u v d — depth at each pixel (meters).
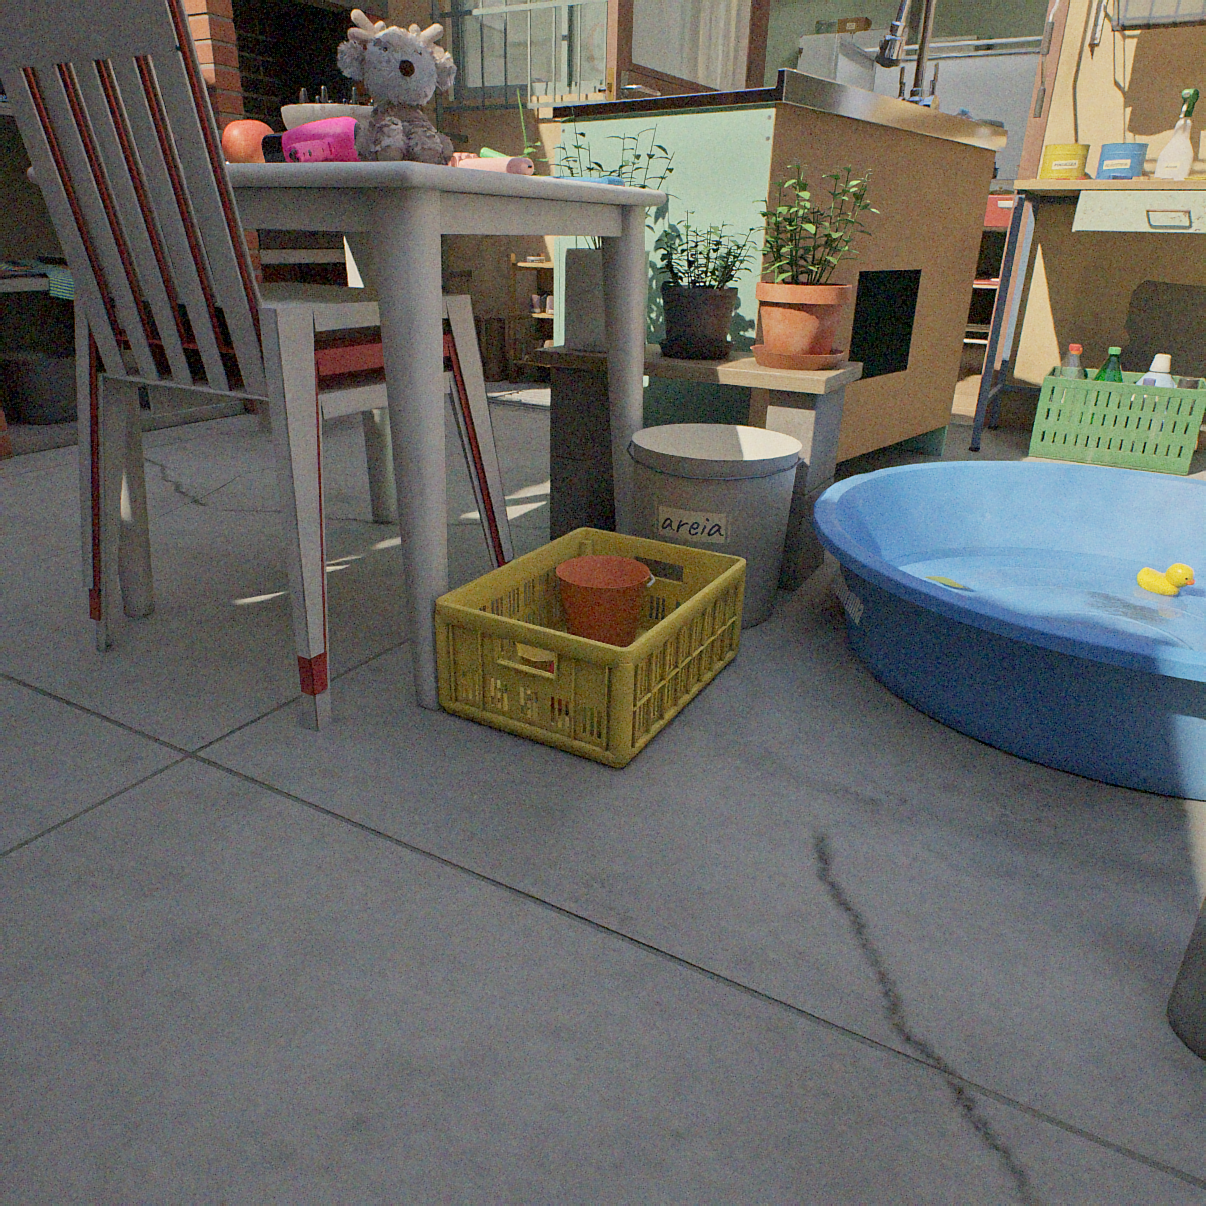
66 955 0.839
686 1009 0.798
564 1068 0.739
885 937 0.887
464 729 1.235
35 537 1.926
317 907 0.906
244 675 1.364
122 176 1.064
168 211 1.055
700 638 1.300
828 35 6.703
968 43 5.541
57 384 2.730
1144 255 2.943
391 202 1.055
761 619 1.585
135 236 1.104
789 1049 0.762
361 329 1.307
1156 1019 0.800
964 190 2.442
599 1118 0.698
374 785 1.105
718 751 1.197
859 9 6.820
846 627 1.590
